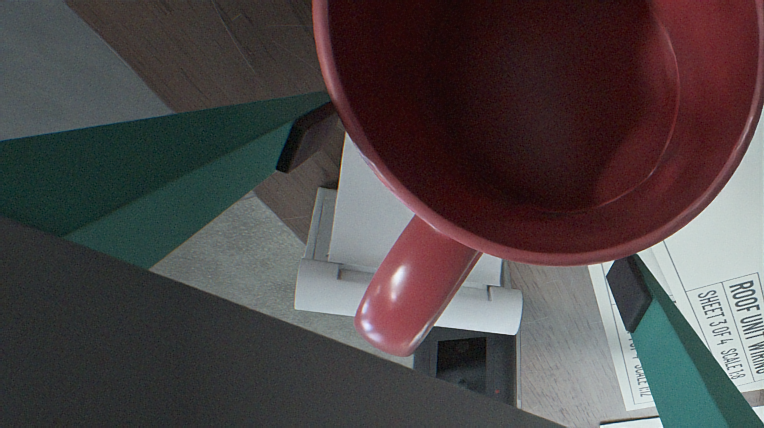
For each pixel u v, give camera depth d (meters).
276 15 0.252
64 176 0.059
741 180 0.358
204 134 0.085
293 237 1.441
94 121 0.597
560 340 0.486
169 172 0.071
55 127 0.600
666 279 0.425
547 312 0.452
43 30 0.519
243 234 1.412
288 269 1.528
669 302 0.143
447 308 0.284
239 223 1.383
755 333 0.507
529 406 0.573
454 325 0.291
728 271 0.430
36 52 0.535
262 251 1.465
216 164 0.081
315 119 0.120
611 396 0.578
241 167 0.093
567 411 0.592
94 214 0.057
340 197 0.276
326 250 0.291
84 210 0.056
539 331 0.471
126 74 0.558
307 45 0.264
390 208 0.284
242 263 1.489
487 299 0.294
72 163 0.062
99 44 0.532
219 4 0.246
